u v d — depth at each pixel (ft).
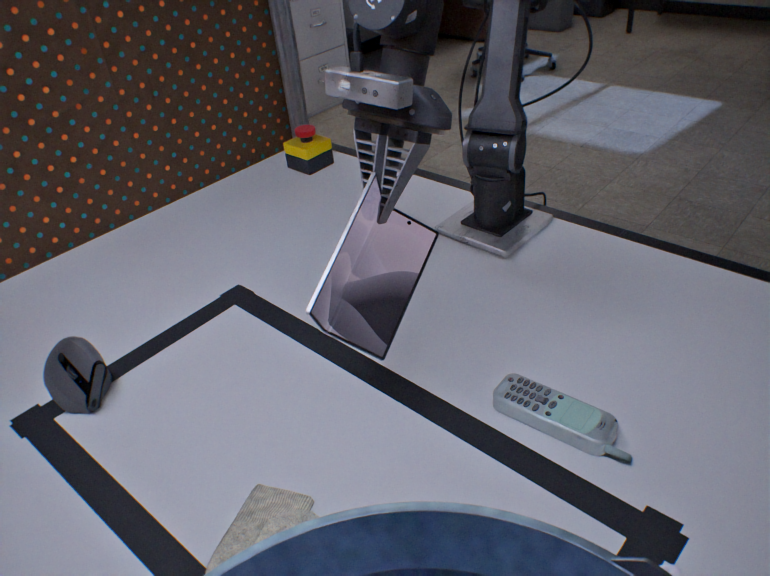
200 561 1.954
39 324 3.028
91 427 2.451
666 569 1.000
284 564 1.120
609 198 9.623
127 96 3.541
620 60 14.881
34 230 3.405
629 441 2.197
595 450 2.136
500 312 2.830
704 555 1.844
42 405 2.571
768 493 1.992
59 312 3.096
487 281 3.028
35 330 2.991
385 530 1.150
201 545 1.998
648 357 2.525
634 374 2.456
